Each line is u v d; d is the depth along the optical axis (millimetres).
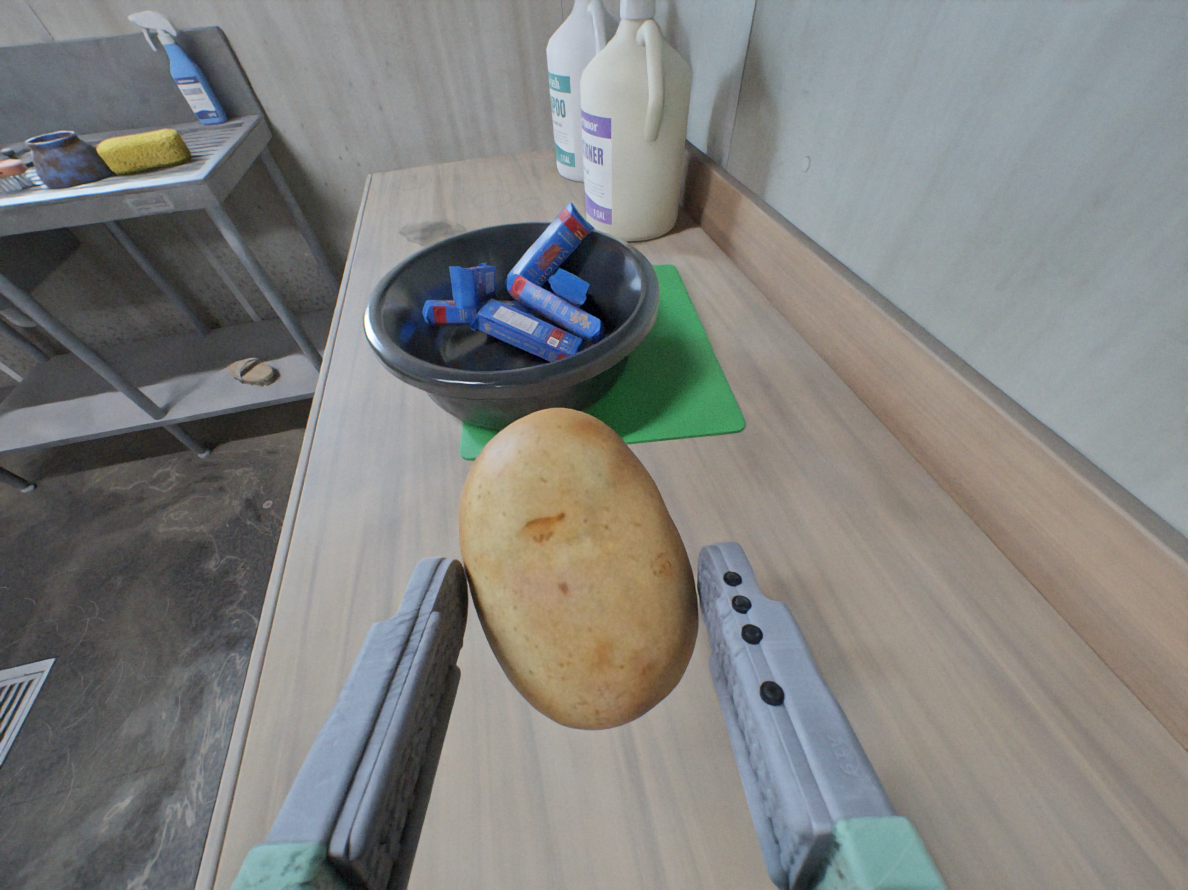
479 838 254
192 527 1451
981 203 327
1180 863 234
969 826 247
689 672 304
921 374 382
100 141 1273
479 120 1529
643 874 241
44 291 1609
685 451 428
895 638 311
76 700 1129
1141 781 255
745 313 569
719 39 603
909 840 66
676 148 624
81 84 1237
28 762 1048
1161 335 251
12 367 1781
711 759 272
